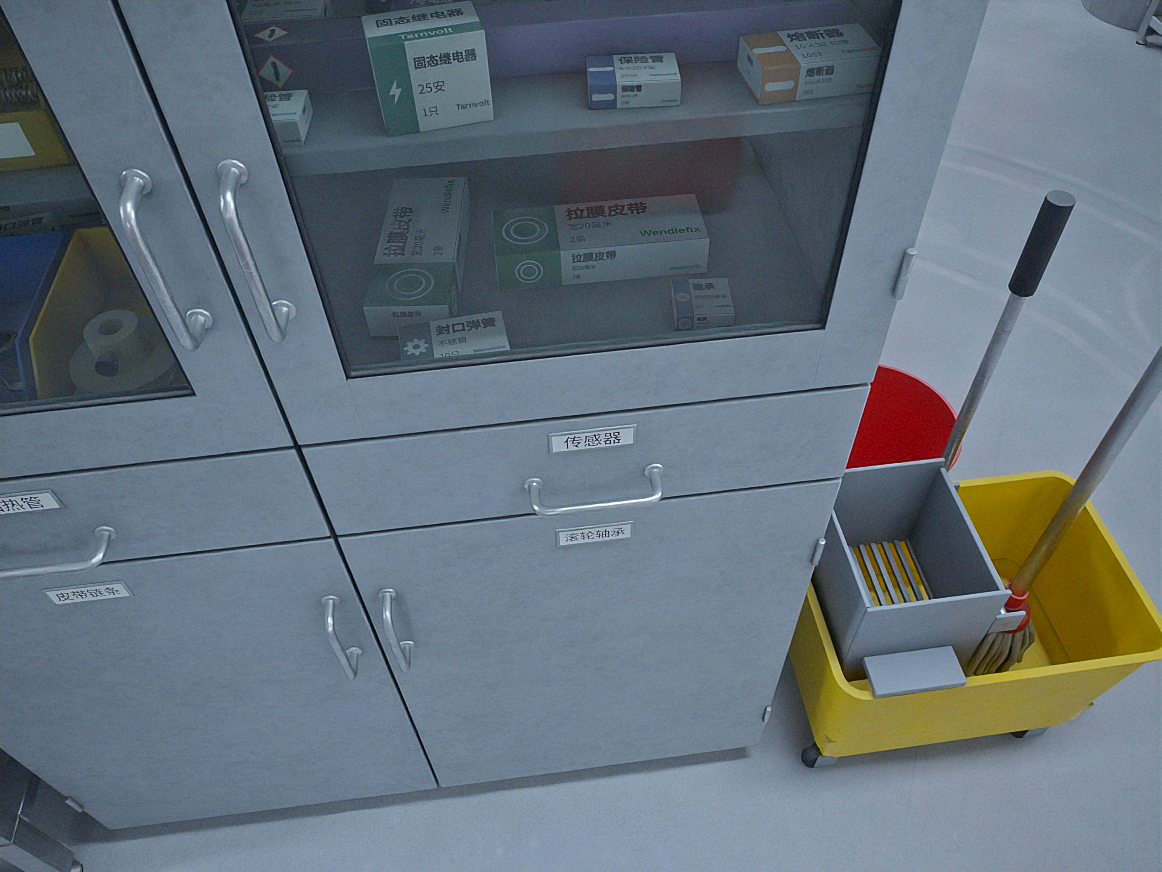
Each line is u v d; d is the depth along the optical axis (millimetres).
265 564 846
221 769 1182
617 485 822
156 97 508
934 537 1225
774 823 1340
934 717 1226
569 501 831
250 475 748
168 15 467
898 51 534
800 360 727
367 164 573
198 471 737
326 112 593
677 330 801
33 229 872
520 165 986
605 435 764
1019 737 1409
